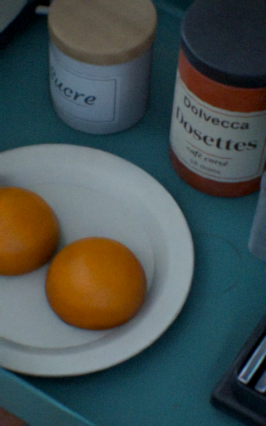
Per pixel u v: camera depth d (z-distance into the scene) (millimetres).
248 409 645
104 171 766
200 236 752
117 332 692
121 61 744
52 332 693
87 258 690
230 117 704
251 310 717
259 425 643
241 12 706
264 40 690
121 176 763
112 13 757
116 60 741
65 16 754
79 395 672
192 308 716
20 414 652
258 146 732
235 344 700
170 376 683
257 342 652
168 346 697
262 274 735
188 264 718
